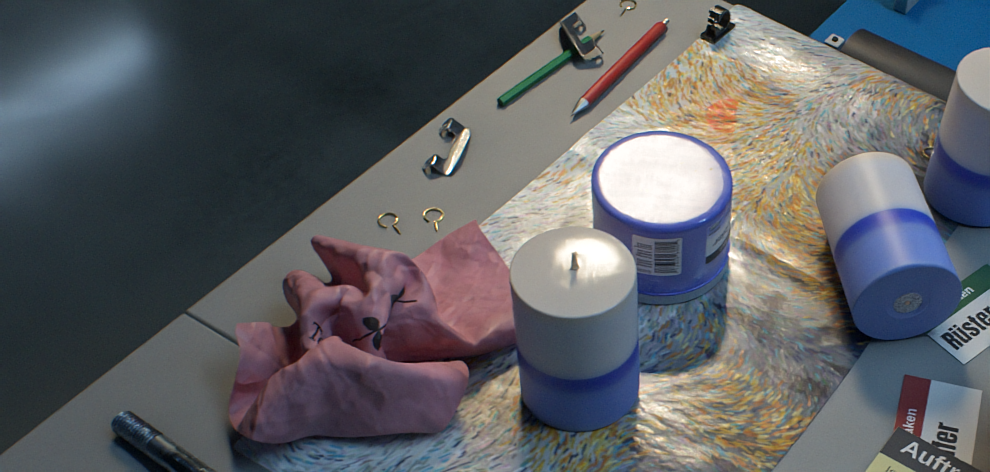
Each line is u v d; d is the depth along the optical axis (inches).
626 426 33.44
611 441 33.11
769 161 40.02
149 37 94.41
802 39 43.57
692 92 41.54
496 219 37.28
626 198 34.12
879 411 34.74
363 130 91.20
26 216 83.08
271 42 95.58
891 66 49.99
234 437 31.97
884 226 34.79
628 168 34.76
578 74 41.48
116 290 80.37
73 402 32.04
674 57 42.52
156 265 81.90
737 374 34.88
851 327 36.29
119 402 32.20
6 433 73.47
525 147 39.22
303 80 93.54
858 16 57.10
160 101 90.63
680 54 42.65
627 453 32.95
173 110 90.25
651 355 34.92
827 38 55.93
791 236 38.17
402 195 37.46
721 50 42.94
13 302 78.94
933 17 57.68
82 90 90.40
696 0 44.46
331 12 98.36
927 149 41.17
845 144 40.89
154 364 32.99
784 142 40.61
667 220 33.84
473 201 37.64
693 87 41.69
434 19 99.23
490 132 39.44
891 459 33.72
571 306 29.87
